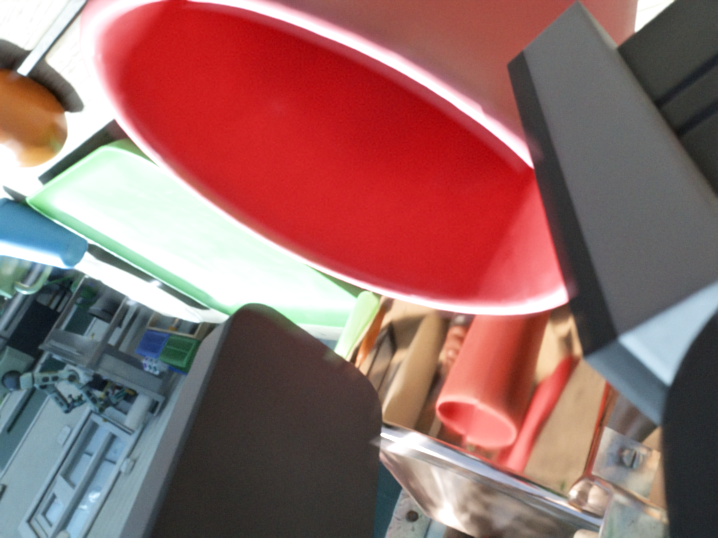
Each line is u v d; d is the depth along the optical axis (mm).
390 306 255
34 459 5906
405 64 86
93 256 941
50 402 6412
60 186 604
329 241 182
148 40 136
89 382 4891
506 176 169
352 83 188
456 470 232
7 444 6699
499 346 220
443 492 252
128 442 4570
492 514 243
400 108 190
